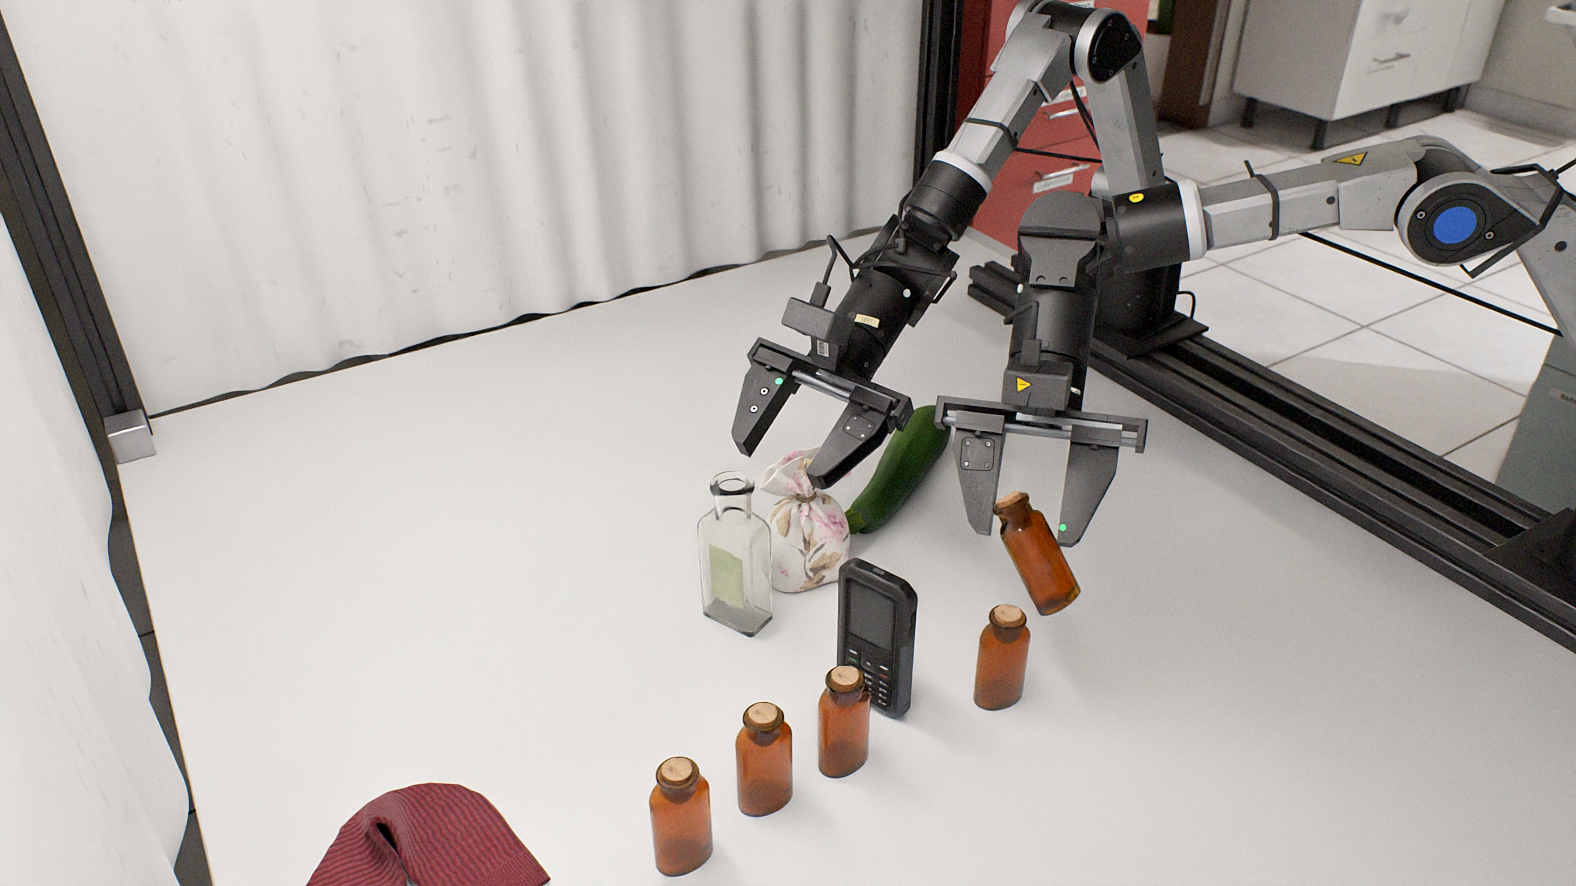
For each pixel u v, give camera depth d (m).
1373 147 0.819
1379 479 1.075
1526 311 3.007
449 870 0.768
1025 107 1.010
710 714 0.889
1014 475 1.153
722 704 0.897
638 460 1.179
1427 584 1.012
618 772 0.842
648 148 1.419
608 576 1.027
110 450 2.220
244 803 0.821
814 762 0.849
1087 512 0.815
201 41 1.127
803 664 0.933
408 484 1.146
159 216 1.177
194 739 0.871
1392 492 1.066
